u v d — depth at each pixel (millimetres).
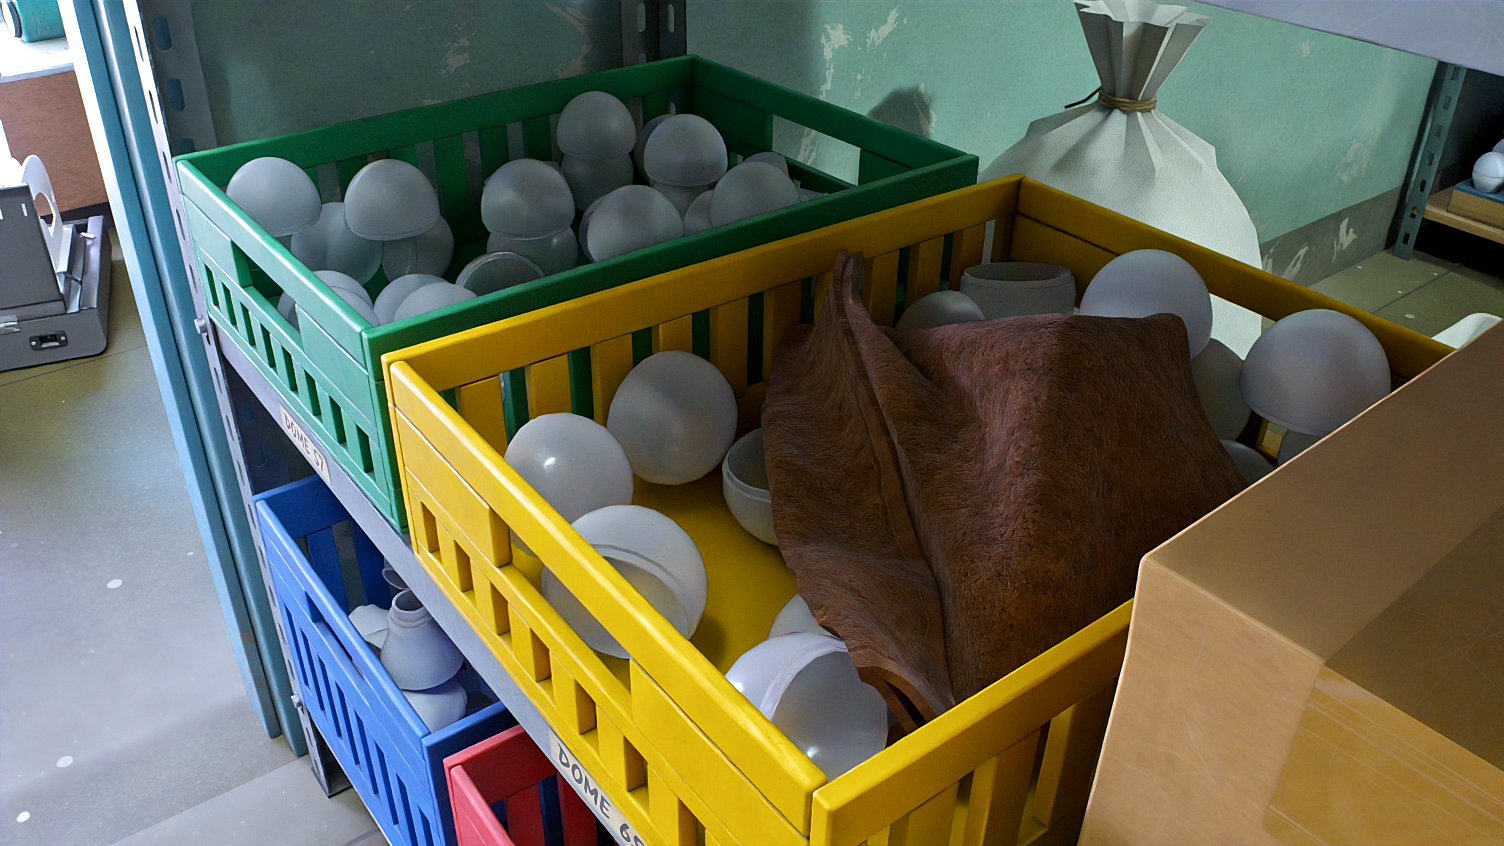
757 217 646
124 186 821
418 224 708
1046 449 464
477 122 833
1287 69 1664
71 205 2056
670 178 785
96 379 1673
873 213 654
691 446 560
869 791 313
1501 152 2029
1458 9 139
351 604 1050
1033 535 445
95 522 1386
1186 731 275
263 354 685
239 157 738
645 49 968
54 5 2123
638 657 377
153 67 712
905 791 326
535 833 716
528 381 558
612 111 826
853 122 807
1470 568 265
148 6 727
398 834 816
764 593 540
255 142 742
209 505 966
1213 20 1498
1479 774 218
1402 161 2042
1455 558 268
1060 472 459
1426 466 302
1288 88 1688
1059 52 1334
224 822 1022
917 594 462
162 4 732
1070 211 683
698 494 605
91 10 761
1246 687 257
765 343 644
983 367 508
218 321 755
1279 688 249
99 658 1191
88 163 2045
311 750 1047
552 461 504
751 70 1075
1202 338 570
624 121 831
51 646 1204
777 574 552
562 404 571
